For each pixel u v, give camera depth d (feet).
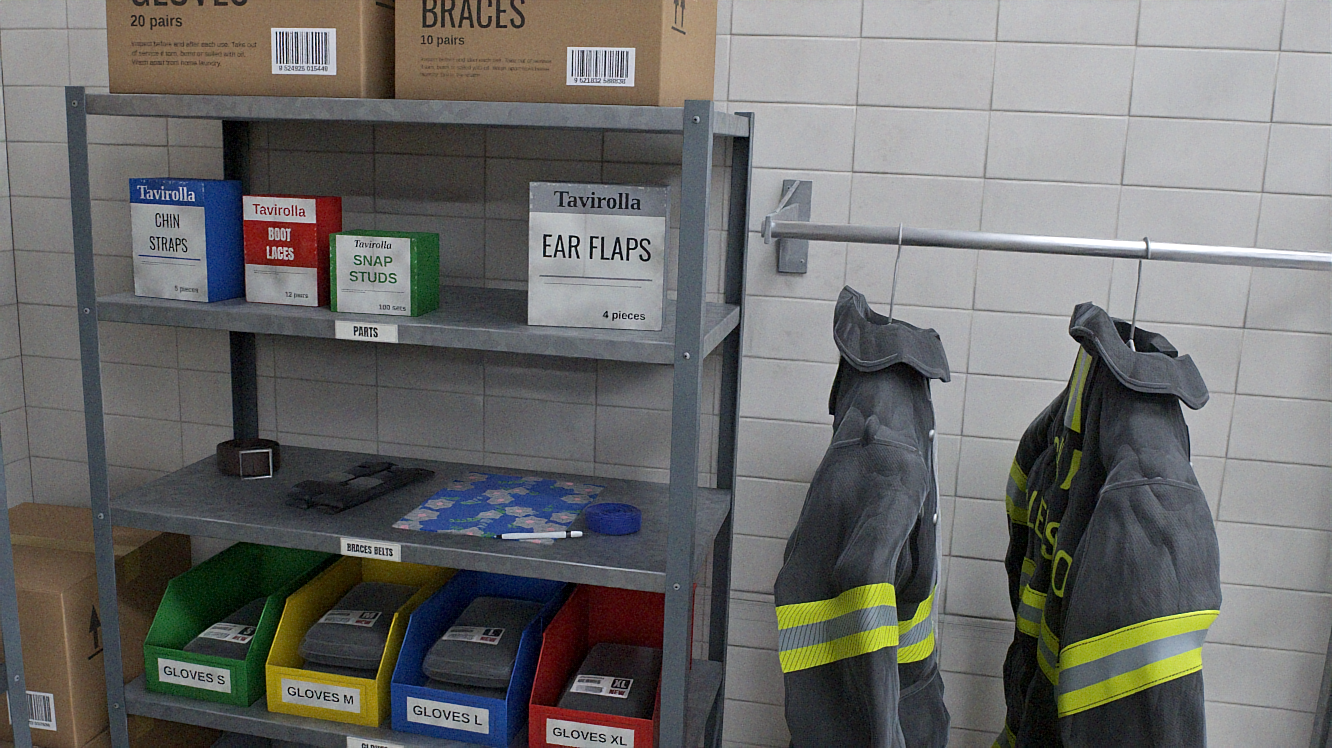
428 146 6.720
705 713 6.300
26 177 7.341
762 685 6.934
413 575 7.064
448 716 5.839
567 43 5.076
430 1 5.194
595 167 6.533
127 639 6.721
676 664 5.394
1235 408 6.051
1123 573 4.250
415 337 5.368
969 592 6.553
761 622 6.856
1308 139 5.721
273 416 7.288
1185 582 4.132
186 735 7.255
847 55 6.125
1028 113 5.991
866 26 6.074
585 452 6.882
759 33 6.200
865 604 4.221
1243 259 4.685
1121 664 4.171
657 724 5.730
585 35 5.049
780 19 6.161
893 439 4.477
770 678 6.914
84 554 6.631
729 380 6.571
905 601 4.713
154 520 5.881
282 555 7.241
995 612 6.543
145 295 5.881
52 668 6.184
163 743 7.033
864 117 6.169
